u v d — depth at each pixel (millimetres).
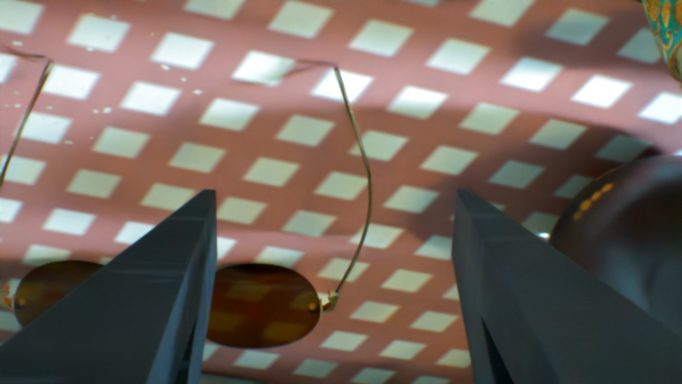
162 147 607
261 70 571
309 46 561
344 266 691
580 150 628
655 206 592
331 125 602
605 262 592
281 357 760
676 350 170
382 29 556
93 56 557
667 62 511
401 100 592
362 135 609
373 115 599
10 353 167
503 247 194
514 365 183
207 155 613
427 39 562
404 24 554
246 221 655
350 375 781
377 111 597
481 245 197
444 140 616
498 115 604
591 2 550
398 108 596
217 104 586
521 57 574
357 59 569
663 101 603
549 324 176
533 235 197
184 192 634
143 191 631
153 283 184
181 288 184
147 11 538
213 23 546
